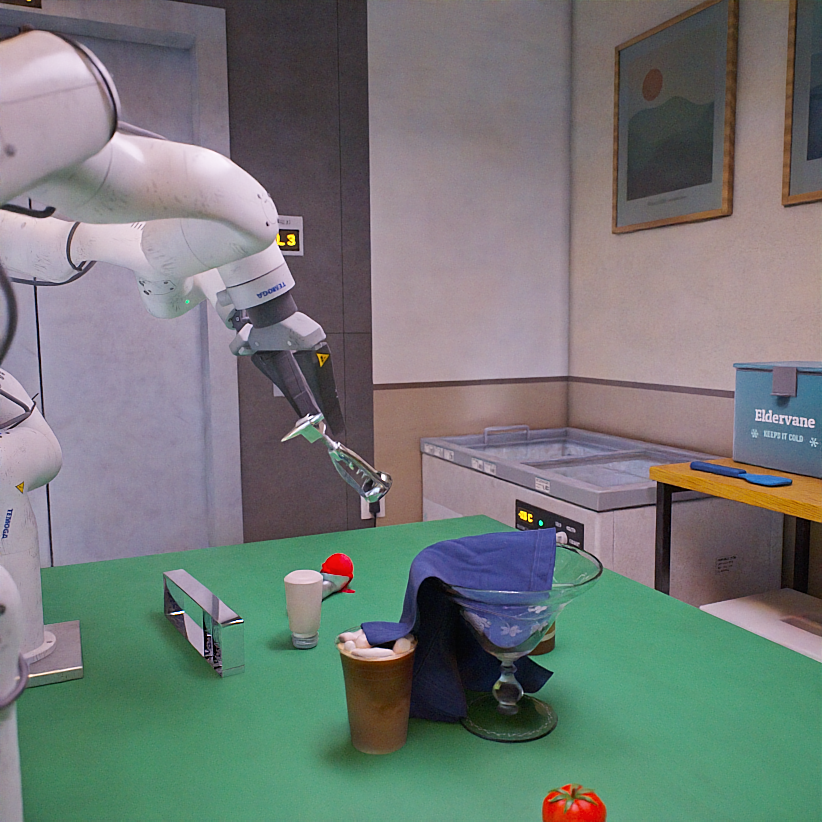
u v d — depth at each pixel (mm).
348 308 2559
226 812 776
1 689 537
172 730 935
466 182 2691
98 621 1284
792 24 1955
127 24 2201
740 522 1980
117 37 2291
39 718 967
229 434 2426
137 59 2346
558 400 2931
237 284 885
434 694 941
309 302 2503
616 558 1827
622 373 2653
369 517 2650
